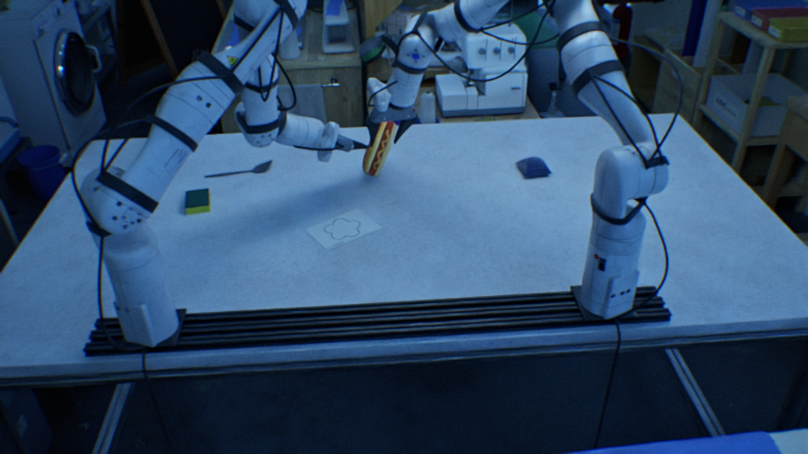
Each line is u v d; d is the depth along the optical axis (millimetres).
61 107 3498
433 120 2311
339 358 1259
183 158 1099
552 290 1368
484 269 1430
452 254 1477
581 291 1286
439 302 1318
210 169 1818
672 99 3523
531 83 4537
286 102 2552
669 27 3857
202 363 1243
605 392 2274
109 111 4290
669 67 3531
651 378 2322
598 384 2304
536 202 1648
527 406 2231
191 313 1299
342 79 2600
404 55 1420
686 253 1463
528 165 1738
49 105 3444
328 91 2622
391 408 2235
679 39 3722
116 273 1131
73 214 1642
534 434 2136
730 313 1299
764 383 2289
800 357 2387
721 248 1476
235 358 1241
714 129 3253
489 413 2210
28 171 3284
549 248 1489
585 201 1648
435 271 1428
